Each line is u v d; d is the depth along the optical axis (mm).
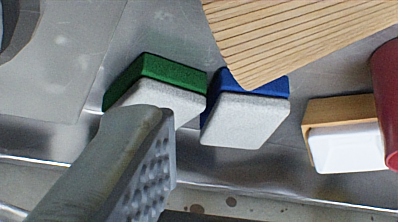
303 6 241
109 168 74
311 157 558
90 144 83
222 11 243
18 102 360
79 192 69
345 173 640
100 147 81
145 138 84
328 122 473
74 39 284
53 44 289
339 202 617
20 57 303
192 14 381
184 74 442
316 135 477
